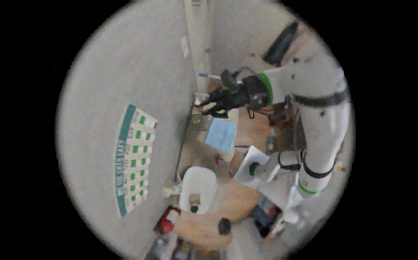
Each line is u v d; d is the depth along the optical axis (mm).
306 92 53
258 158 718
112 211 67
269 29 309
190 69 460
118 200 96
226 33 582
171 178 546
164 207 420
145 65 144
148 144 247
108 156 100
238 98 200
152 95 224
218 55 998
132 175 169
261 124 1545
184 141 693
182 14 112
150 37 99
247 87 168
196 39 358
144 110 207
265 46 572
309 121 69
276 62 656
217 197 603
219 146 676
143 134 211
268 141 1476
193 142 692
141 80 156
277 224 456
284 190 666
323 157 53
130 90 134
